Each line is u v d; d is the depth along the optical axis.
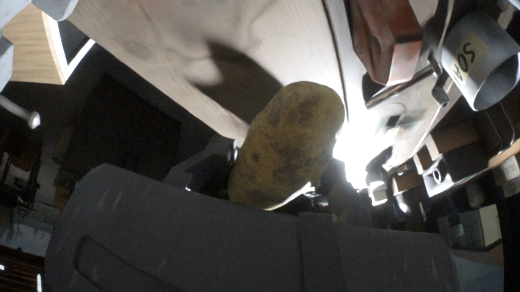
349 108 0.253
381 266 0.053
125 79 1.065
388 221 0.878
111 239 0.055
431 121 0.292
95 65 0.889
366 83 0.206
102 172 0.076
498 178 0.219
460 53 0.109
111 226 0.058
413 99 0.230
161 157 1.281
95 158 0.816
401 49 0.085
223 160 0.104
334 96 0.069
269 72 0.191
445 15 0.099
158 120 1.332
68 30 0.595
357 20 0.120
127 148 1.033
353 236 0.062
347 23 0.136
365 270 0.053
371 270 0.053
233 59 0.172
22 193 1.177
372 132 0.319
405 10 0.071
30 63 0.185
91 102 0.835
